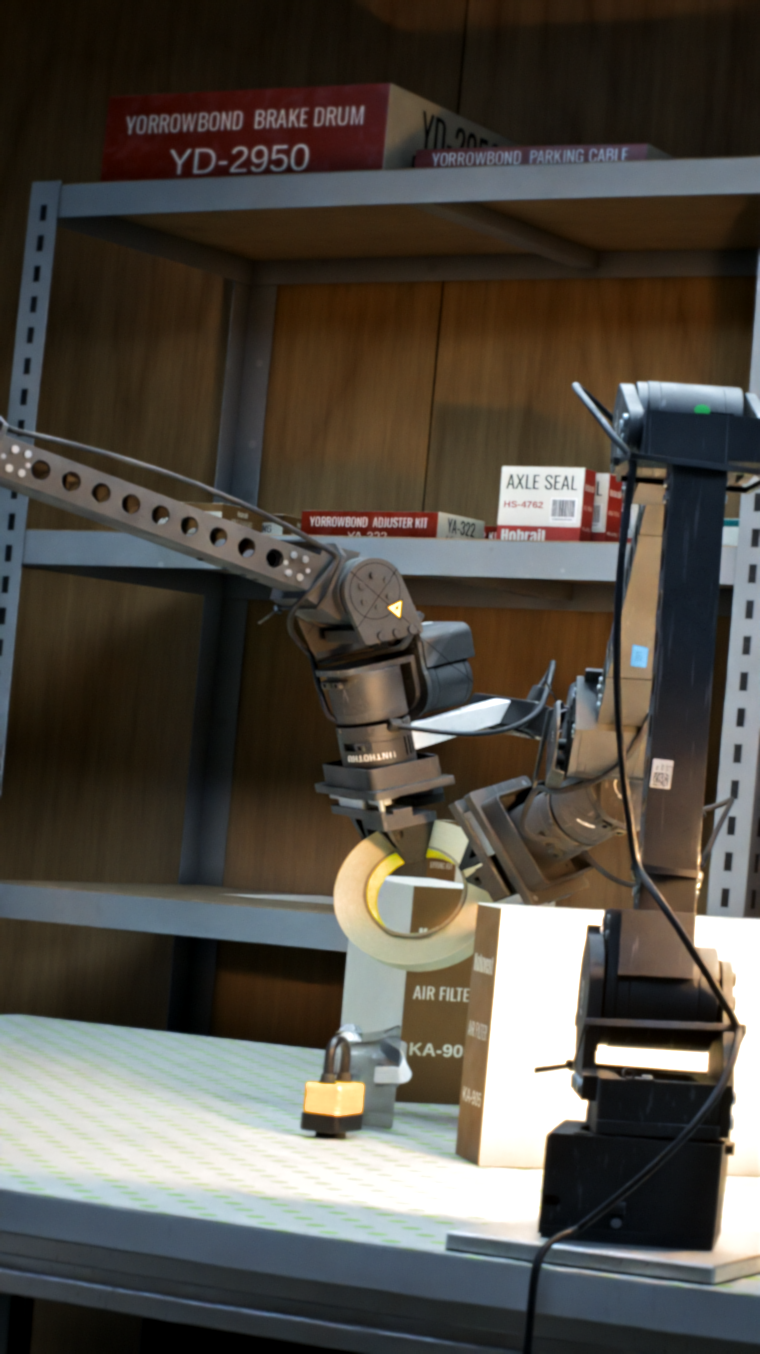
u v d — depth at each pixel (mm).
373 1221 1902
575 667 3677
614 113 3706
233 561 2437
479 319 3773
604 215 3456
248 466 3906
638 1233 1785
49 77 4111
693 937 1847
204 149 3474
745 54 3629
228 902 3372
